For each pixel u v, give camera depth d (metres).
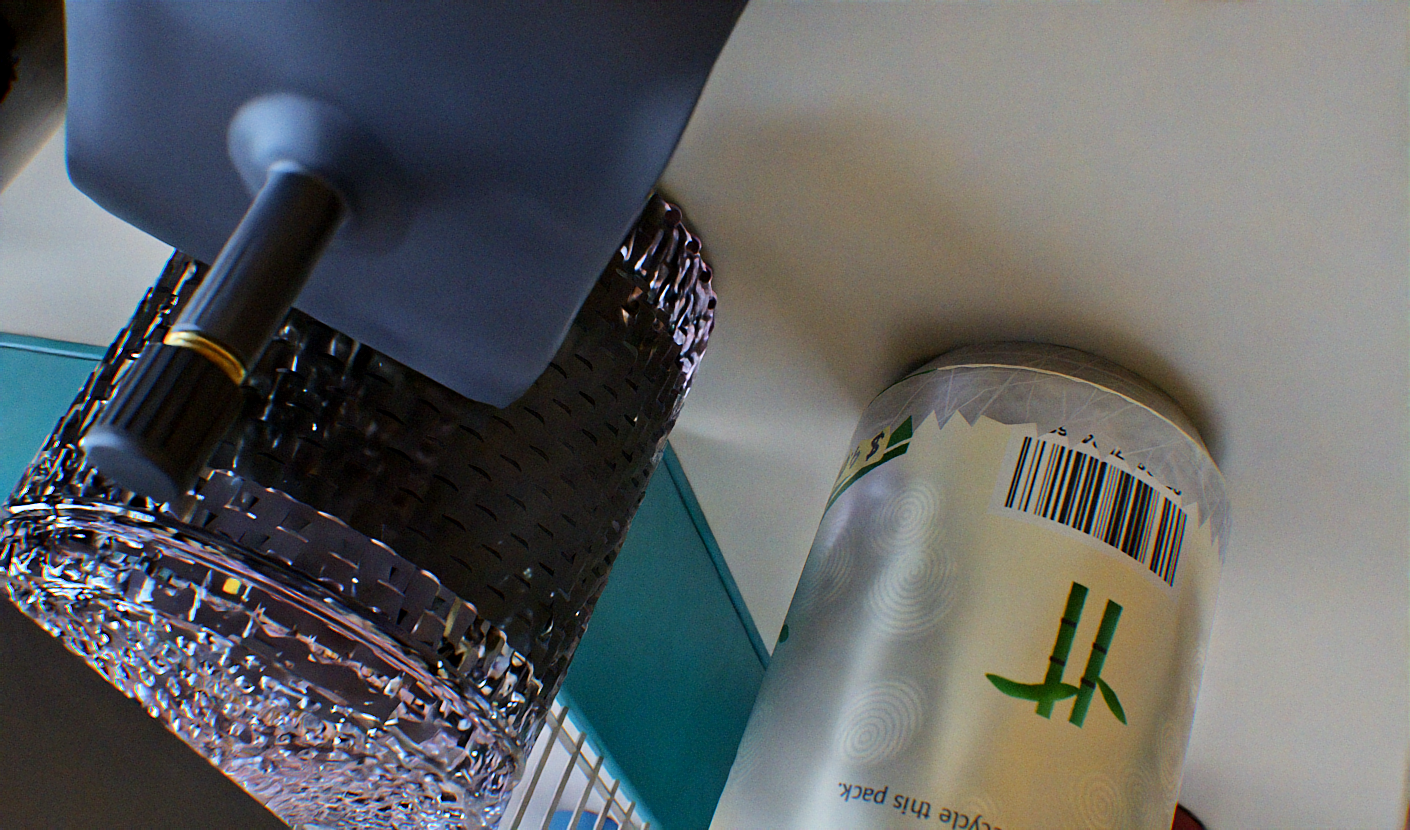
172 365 0.138
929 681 0.223
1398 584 0.284
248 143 0.153
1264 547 0.289
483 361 0.174
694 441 0.329
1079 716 0.222
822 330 0.282
